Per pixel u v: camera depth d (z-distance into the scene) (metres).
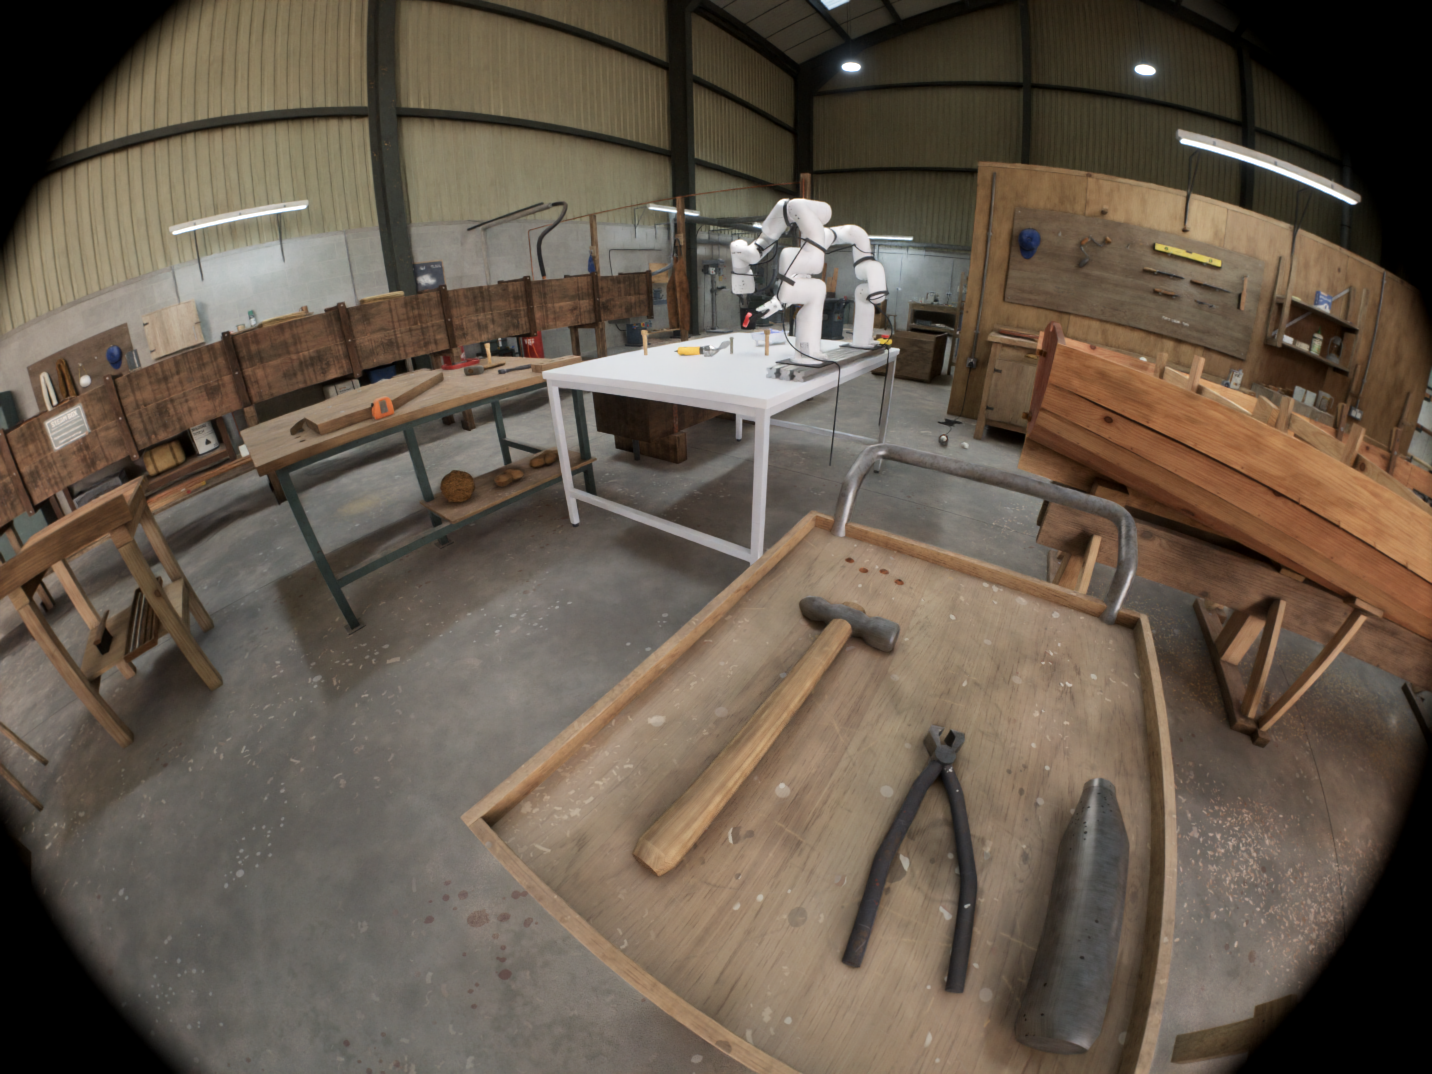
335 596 1.514
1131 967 0.162
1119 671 0.390
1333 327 1.556
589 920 0.240
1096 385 0.924
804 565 0.586
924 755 0.341
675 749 0.359
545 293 4.121
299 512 1.328
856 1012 0.186
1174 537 1.187
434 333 3.391
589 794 0.322
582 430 2.334
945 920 0.226
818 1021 0.184
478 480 2.234
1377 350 1.289
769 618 0.499
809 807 0.310
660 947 0.227
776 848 0.284
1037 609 0.489
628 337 8.398
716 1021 0.187
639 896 0.256
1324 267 1.418
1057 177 2.592
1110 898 0.179
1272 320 1.926
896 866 0.264
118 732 0.899
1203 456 0.777
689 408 3.000
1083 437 1.067
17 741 0.570
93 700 0.816
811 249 1.417
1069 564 1.518
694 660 0.447
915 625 0.479
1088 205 2.557
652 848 0.267
